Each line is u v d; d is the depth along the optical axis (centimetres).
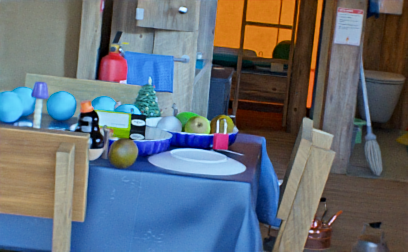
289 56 866.8
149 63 469.1
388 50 934.5
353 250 541.5
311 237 551.0
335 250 554.5
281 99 877.8
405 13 929.2
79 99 391.0
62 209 290.5
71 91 391.4
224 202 303.4
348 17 726.6
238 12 969.4
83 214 297.9
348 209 643.2
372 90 888.2
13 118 353.3
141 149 319.4
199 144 339.3
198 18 468.8
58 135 291.2
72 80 391.5
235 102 875.3
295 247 324.3
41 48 467.4
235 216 301.7
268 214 374.6
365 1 724.6
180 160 312.7
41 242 308.6
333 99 735.1
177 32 472.8
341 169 741.0
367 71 911.4
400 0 926.8
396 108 940.6
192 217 304.6
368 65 937.5
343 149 739.1
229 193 302.7
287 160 768.9
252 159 333.0
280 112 972.4
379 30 932.8
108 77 461.2
